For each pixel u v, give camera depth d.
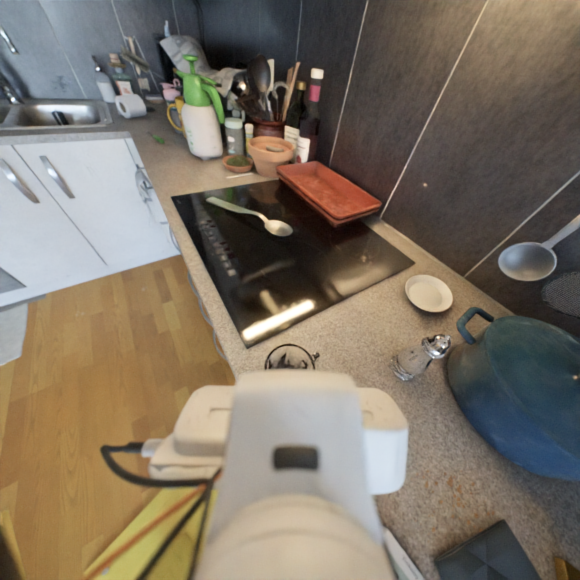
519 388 0.277
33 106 1.086
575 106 0.340
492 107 0.415
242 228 0.599
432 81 0.478
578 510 0.287
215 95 0.733
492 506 0.280
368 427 0.156
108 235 1.279
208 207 0.649
